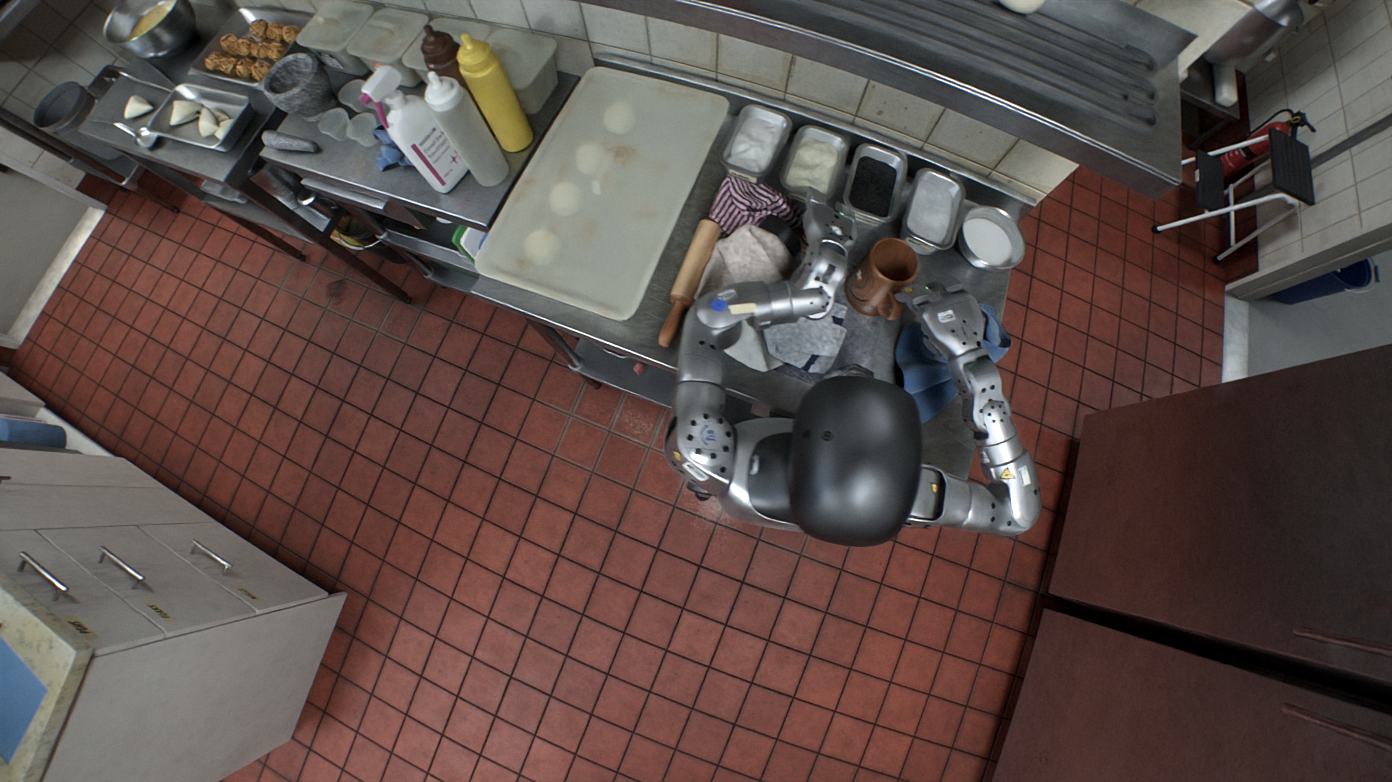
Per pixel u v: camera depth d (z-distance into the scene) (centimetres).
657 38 83.3
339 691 145.0
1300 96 159.3
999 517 54.5
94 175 180.6
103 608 84.9
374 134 91.2
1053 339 173.3
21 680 68.0
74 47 159.6
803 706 145.0
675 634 150.9
